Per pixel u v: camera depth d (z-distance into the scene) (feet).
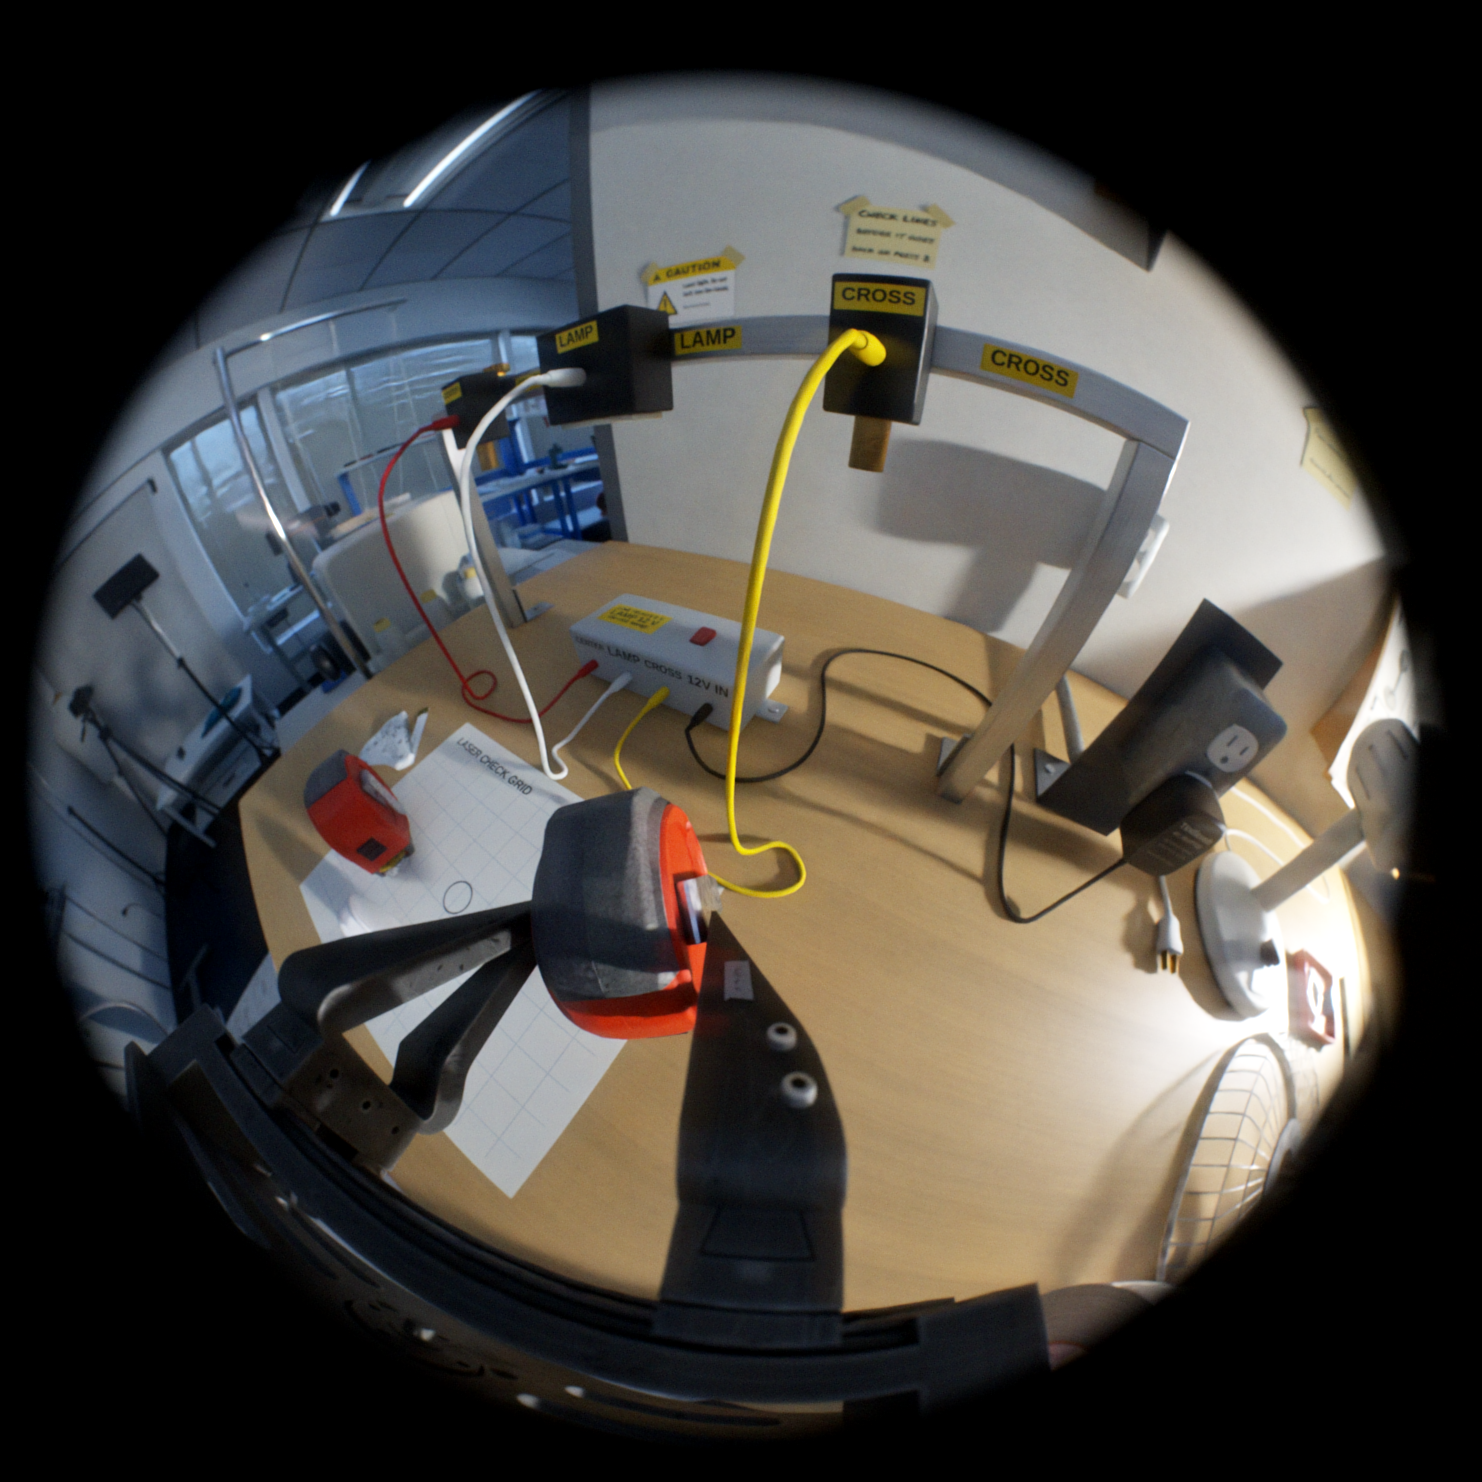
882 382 0.292
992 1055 0.472
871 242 0.511
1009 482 0.953
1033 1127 0.366
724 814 0.821
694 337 0.398
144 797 2.282
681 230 0.645
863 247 0.538
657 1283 0.249
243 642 4.417
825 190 0.374
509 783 0.877
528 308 5.664
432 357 4.871
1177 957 0.491
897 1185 0.351
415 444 5.493
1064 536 0.957
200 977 1.950
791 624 1.366
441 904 0.664
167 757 3.012
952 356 0.279
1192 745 0.361
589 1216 0.325
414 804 0.830
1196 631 0.354
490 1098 0.437
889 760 0.920
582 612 1.462
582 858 0.296
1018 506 0.993
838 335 0.270
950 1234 0.268
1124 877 0.657
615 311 0.325
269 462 3.218
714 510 1.677
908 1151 0.388
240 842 3.545
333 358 2.849
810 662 1.200
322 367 2.865
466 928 0.243
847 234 0.514
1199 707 0.352
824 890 0.702
